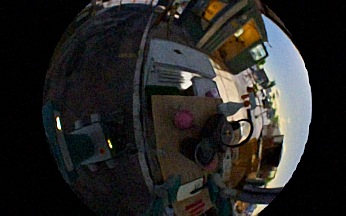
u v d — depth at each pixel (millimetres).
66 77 362
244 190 438
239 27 931
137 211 349
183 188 219
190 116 249
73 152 90
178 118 248
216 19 1051
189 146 206
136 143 804
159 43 674
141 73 1062
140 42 1202
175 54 715
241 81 3300
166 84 1094
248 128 2333
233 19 772
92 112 628
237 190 393
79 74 553
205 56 990
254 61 1883
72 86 466
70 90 438
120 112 711
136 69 1040
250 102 265
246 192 380
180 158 265
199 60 873
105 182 410
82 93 577
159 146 248
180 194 203
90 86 660
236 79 2880
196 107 362
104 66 807
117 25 1038
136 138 821
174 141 276
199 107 371
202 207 202
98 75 743
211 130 266
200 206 202
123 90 890
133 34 1182
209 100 418
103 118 452
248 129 2316
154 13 1989
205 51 2143
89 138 274
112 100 796
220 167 314
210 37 1579
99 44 776
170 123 289
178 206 174
